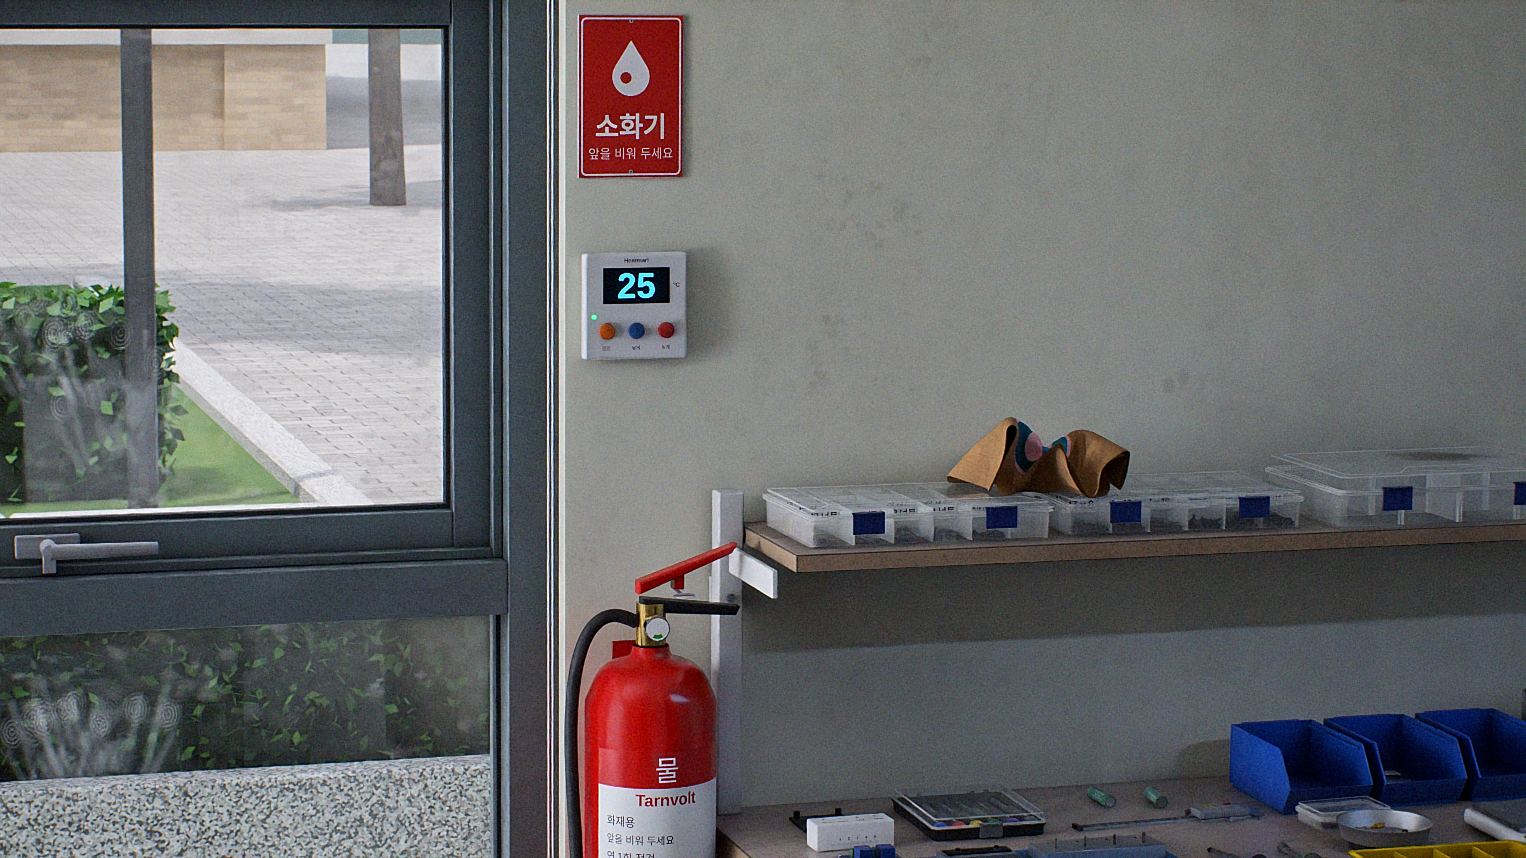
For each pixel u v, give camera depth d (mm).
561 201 3851
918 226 3955
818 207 3918
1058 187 3998
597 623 3798
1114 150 4012
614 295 3844
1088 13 3981
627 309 3851
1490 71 4137
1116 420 4057
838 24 3897
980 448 3903
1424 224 4138
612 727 3776
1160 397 4069
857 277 3942
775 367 3928
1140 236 4035
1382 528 3926
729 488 3931
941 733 4045
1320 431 4134
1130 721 4112
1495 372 4191
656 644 3811
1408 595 4197
